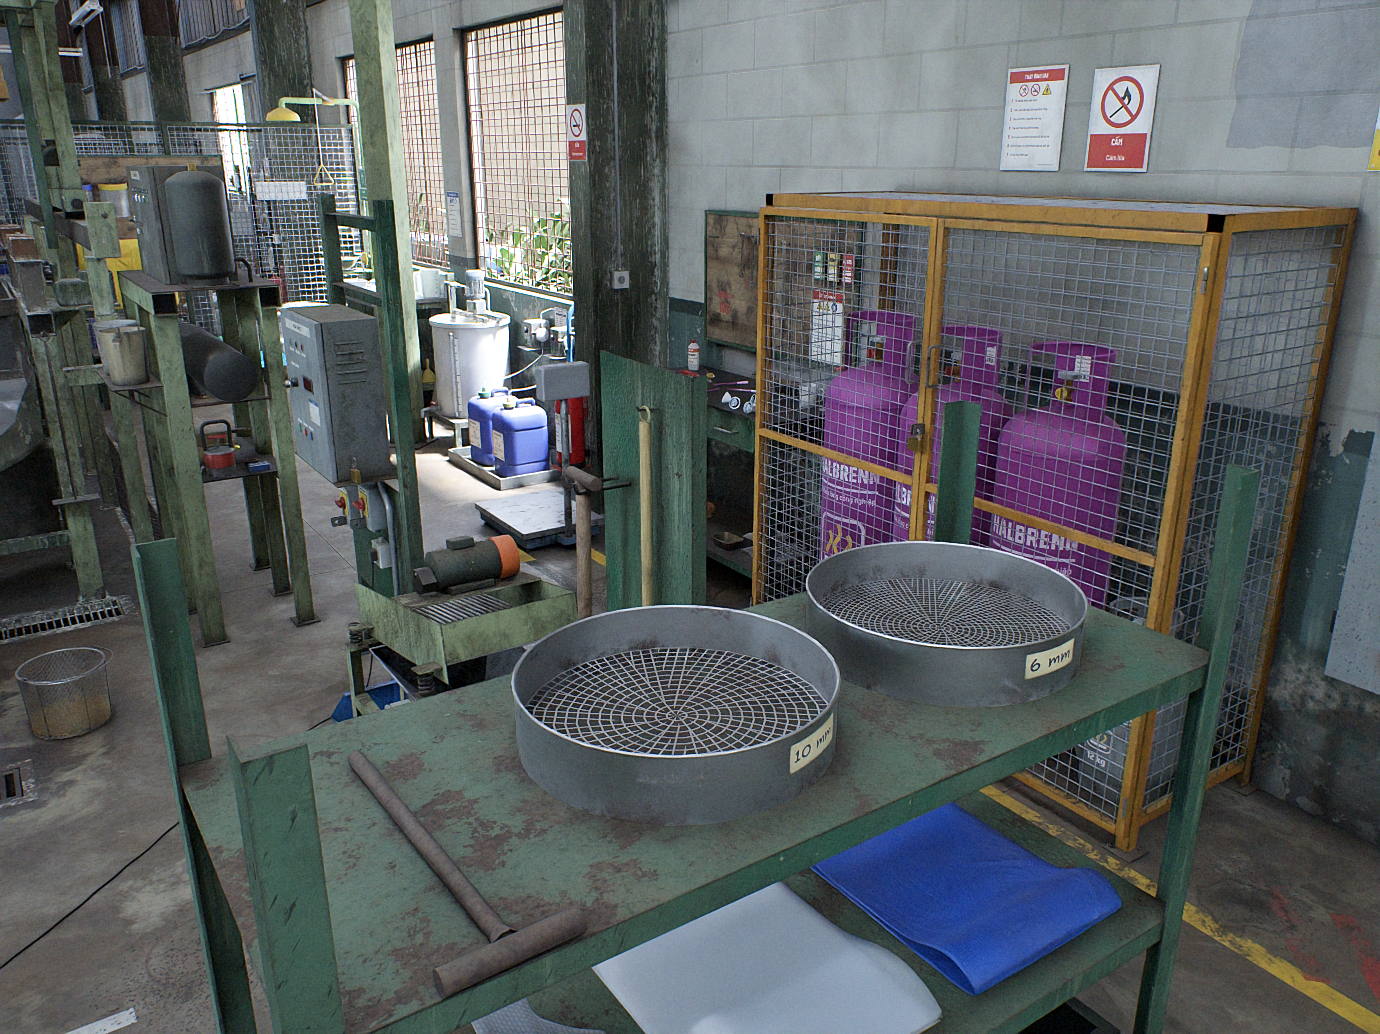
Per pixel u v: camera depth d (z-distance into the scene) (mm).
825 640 1284
